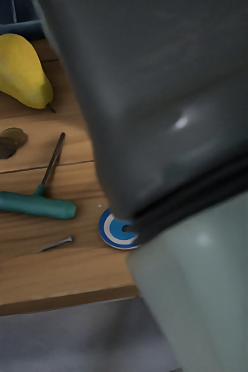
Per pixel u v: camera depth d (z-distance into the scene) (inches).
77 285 28.88
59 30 8.21
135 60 7.82
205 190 7.43
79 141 32.84
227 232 6.93
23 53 32.62
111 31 7.93
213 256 6.96
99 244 29.91
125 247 29.66
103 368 50.46
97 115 7.93
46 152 32.49
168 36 7.77
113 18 7.94
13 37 32.77
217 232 6.94
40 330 50.57
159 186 7.54
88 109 8.04
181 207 7.67
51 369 50.09
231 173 7.26
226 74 7.50
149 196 7.60
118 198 7.88
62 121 33.47
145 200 7.63
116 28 7.92
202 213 7.03
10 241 29.96
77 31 8.05
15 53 32.42
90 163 32.17
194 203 7.51
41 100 32.94
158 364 50.74
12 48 32.40
